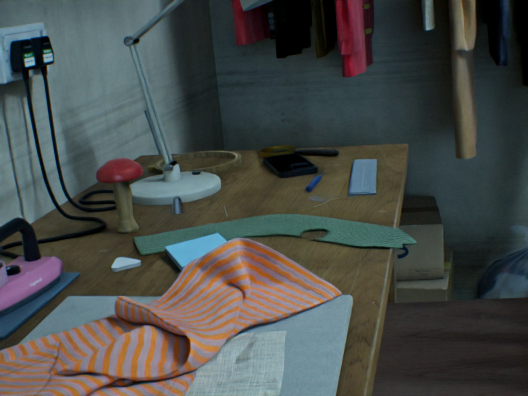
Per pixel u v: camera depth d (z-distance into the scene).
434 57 2.162
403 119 2.239
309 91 2.281
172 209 1.184
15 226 0.870
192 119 2.098
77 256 1.019
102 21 1.534
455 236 2.306
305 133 2.323
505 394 1.113
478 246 2.297
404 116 2.235
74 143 1.410
